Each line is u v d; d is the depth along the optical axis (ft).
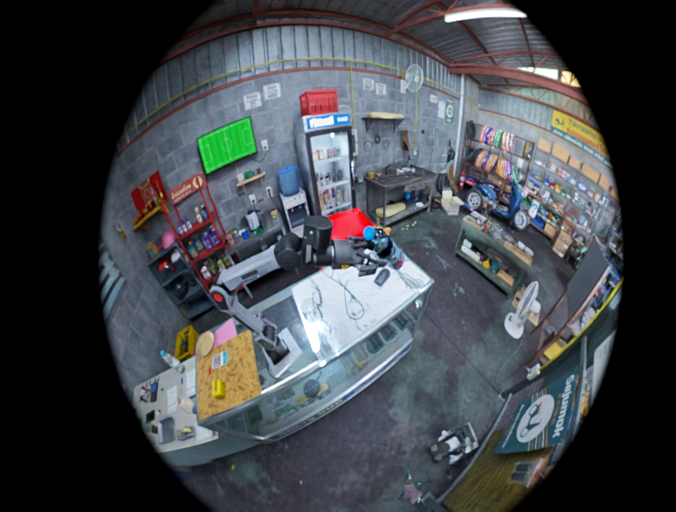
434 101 9.293
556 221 7.901
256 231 5.936
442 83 8.971
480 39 4.449
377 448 3.157
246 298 6.910
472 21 3.344
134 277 2.492
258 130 5.281
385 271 3.148
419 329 5.645
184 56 1.770
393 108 8.141
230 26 2.243
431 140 11.012
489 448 2.145
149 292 3.224
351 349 2.378
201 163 4.370
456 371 4.385
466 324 5.503
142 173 2.564
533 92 6.606
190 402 1.644
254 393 1.748
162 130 2.592
